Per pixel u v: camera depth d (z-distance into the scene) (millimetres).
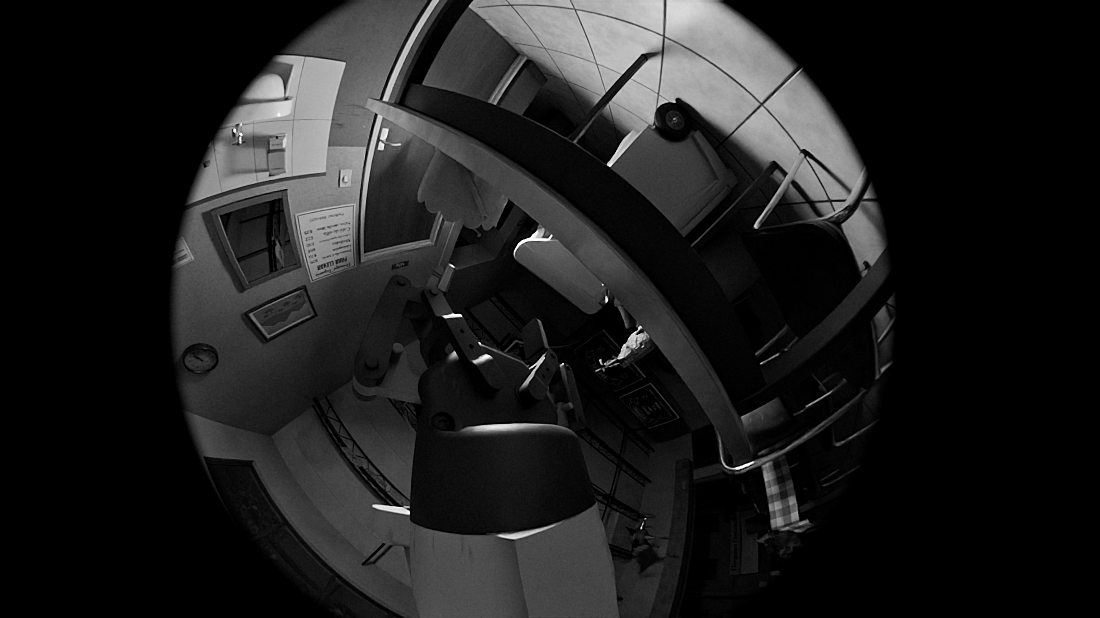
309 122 252
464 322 93
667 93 404
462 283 3208
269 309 596
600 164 120
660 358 3929
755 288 1158
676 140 546
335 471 1259
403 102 163
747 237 297
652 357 4422
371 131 588
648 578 1269
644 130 576
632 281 108
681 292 130
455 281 2949
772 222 465
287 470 738
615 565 1874
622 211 129
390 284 76
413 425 2411
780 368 93
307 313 960
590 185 131
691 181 648
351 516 993
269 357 699
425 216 1559
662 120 494
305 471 948
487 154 114
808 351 67
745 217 685
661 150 611
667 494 3049
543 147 132
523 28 351
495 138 145
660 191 740
